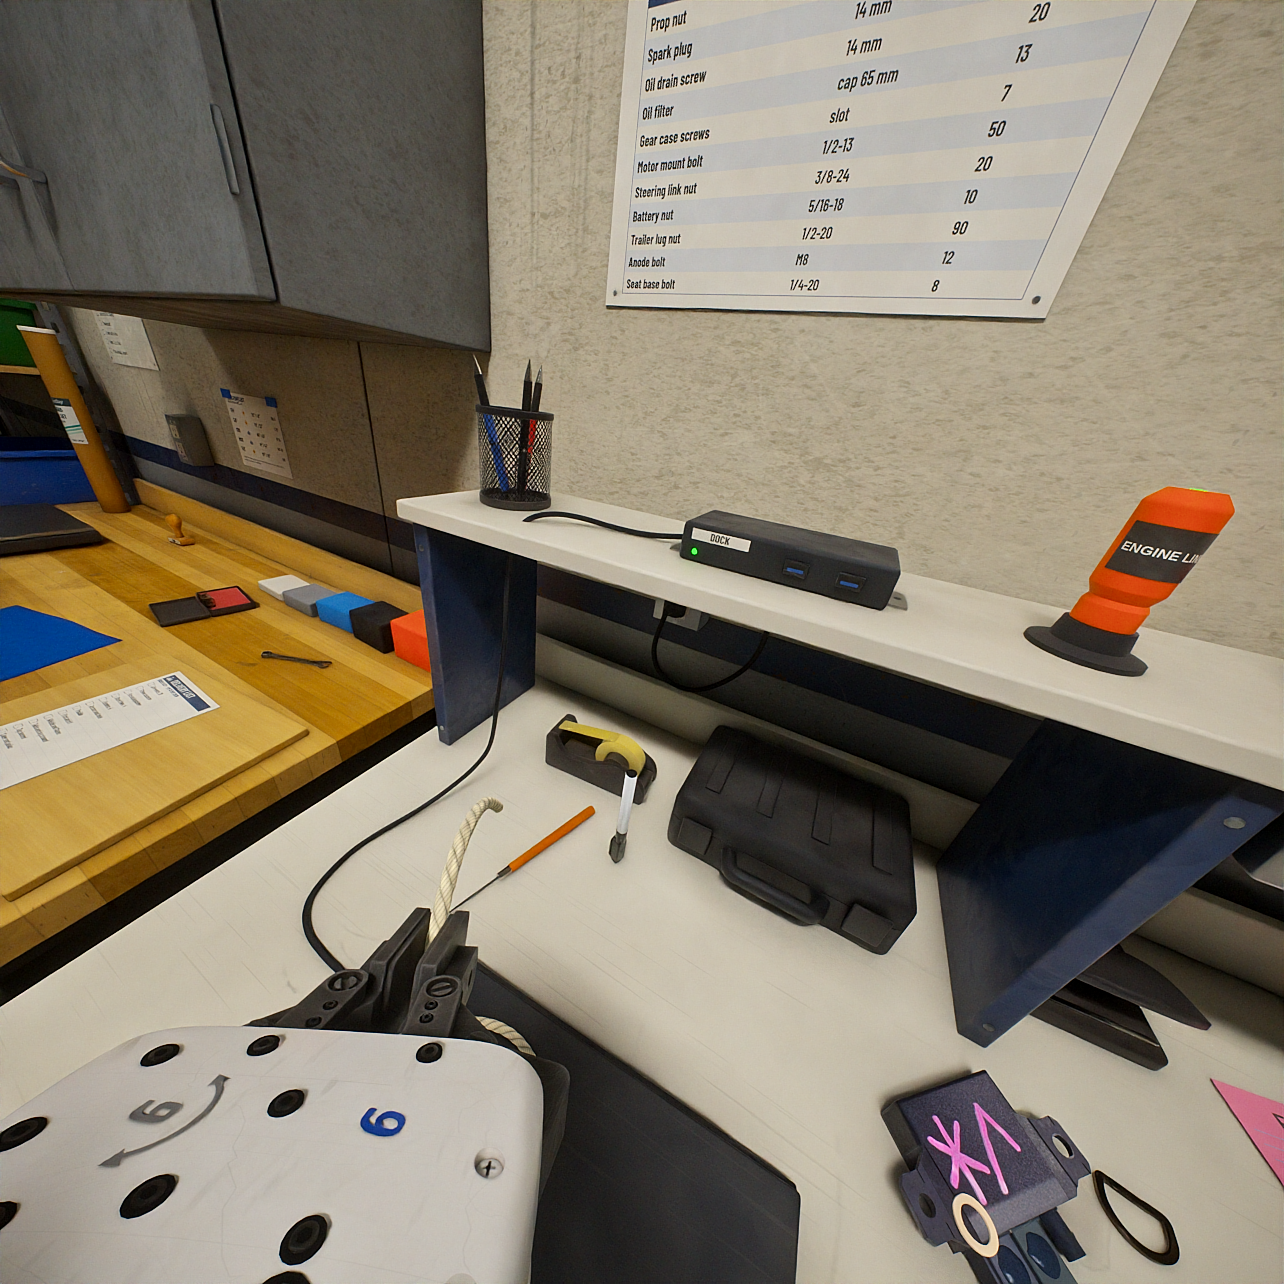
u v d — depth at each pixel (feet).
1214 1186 1.046
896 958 1.425
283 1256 0.195
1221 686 0.907
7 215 1.854
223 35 1.092
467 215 1.767
